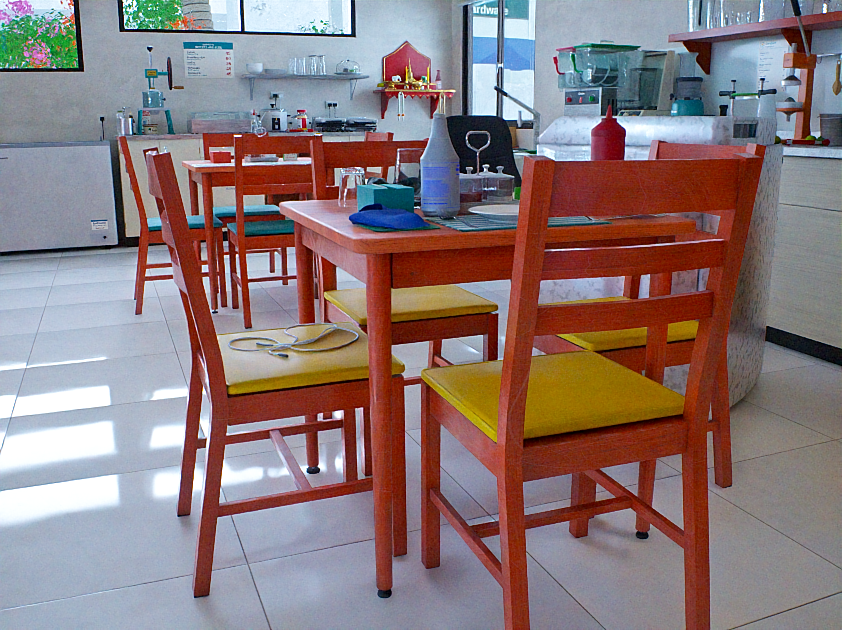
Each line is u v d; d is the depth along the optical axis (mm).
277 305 4209
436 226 1518
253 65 6594
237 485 2110
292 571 1701
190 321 1843
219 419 1536
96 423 2548
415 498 2036
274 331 1920
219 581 1661
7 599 1583
